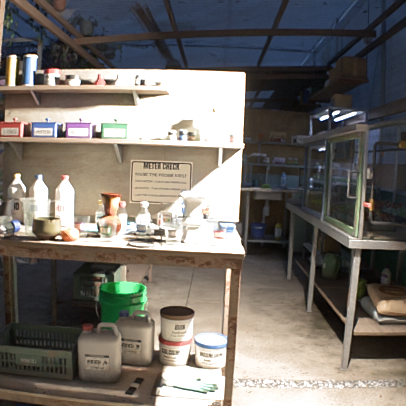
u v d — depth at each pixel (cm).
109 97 222.4
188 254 170.0
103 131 210.3
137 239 189.2
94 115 223.6
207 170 224.7
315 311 381.2
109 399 180.4
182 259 170.7
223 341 218.4
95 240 181.7
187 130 223.0
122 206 211.7
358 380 252.1
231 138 215.7
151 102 222.1
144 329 212.3
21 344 221.8
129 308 284.7
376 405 221.1
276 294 430.8
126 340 213.5
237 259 170.0
